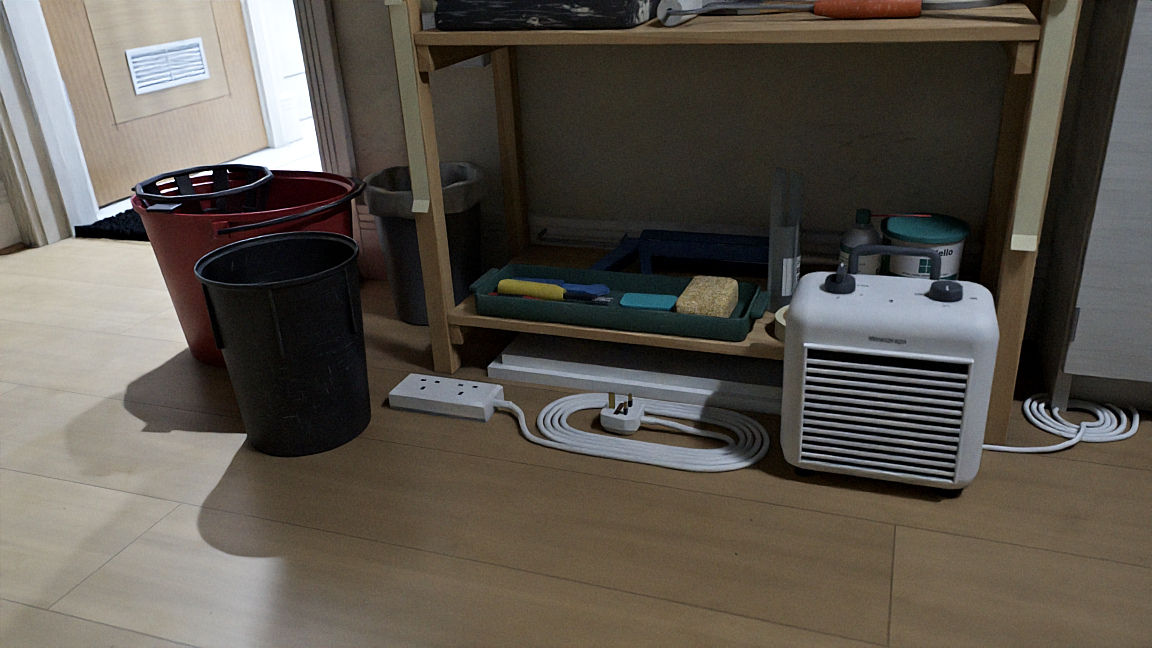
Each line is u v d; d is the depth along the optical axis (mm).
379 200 1454
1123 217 1066
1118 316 1111
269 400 1146
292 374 1131
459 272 1524
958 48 1287
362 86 1637
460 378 1368
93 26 2259
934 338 957
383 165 1688
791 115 1400
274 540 1025
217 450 1211
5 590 973
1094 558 936
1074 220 1177
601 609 897
